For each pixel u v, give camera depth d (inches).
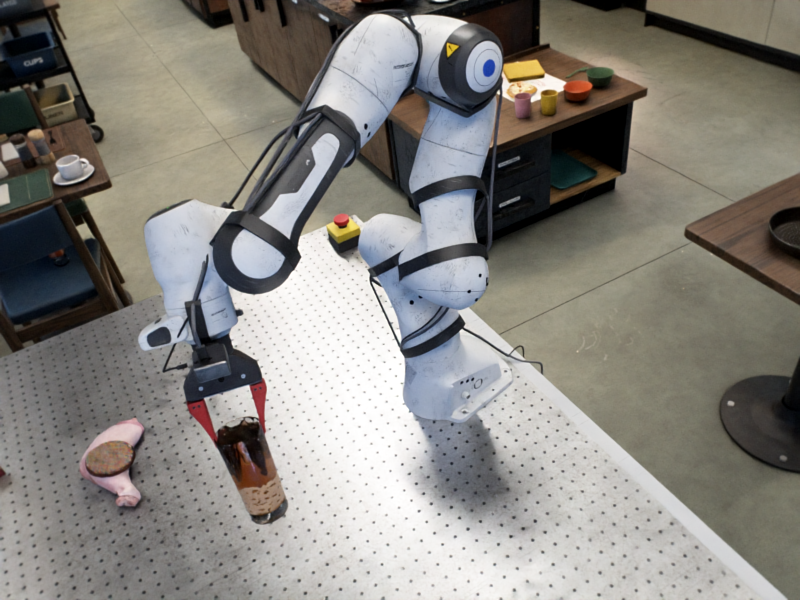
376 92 35.50
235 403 55.38
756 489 82.09
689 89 165.48
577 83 119.99
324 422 52.87
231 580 43.52
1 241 85.18
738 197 128.71
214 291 35.62
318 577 42.99
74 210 118.94
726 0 172.12
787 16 159.66
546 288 115.01
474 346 51.99
